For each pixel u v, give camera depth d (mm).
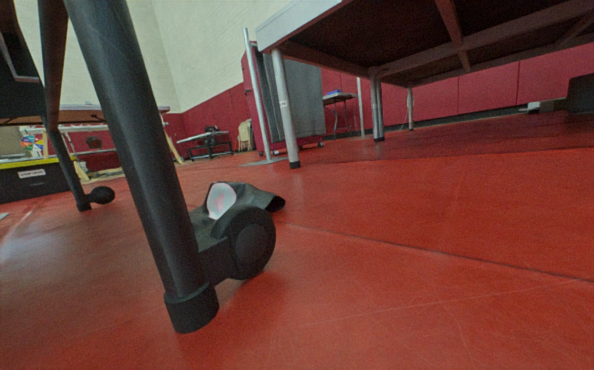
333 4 663
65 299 241
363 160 913
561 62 2458
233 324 169
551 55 2489
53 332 192
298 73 1840
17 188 1784
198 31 6646
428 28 1124
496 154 615
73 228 558
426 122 3492
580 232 212
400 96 3584
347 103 4197
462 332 134
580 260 176
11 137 6336
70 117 2173
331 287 192
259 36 879
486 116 3018
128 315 199
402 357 125
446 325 140
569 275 163
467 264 193
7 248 475
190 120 8417
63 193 1806
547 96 2592
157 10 7836
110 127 136
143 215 149
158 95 8164
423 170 567
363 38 1117
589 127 815
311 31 952
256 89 1535
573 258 180
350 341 140
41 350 174
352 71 1495
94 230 506
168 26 7661
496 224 250
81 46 126
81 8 119
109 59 126
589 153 475
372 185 503
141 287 240
